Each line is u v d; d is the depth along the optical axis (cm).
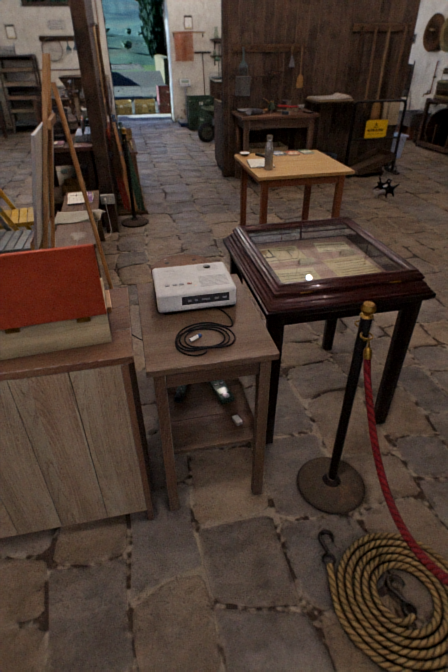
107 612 150.0
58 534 174.1
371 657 136.8
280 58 545.3
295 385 246.7
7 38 857.9
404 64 580.0
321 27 535.9
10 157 727.2
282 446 209.8
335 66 563.8
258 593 154.5
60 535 173.4
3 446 139.8
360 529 174.2
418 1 542.2
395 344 193.6
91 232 321.2
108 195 416.2
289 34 532.8
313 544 169.3
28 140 846.8
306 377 252.1
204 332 152.7
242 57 535.9
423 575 156.8
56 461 148.4
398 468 198.5
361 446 209.4
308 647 140.9
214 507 183.0
